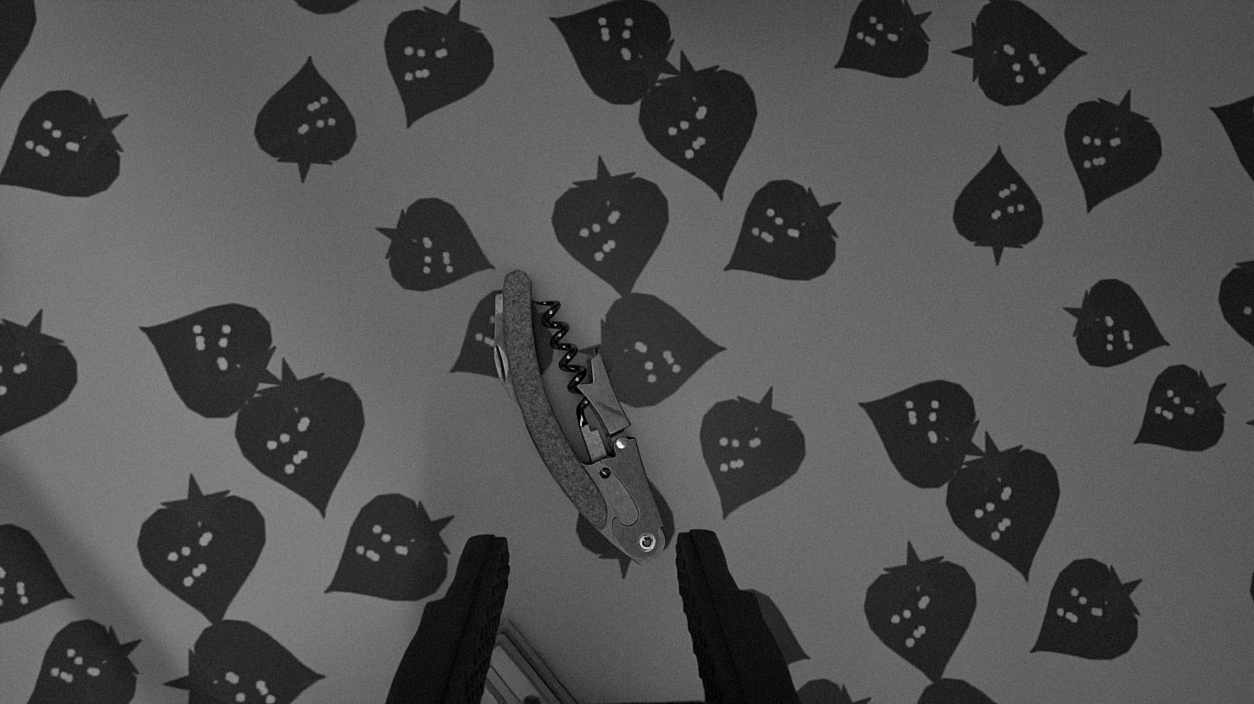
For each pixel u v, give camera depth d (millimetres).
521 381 327
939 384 368
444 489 349
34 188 342
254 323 346
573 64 362
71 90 345
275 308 347
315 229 350
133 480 340
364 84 354
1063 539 369
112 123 346
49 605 335
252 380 345
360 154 353
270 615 342
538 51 361
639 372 358
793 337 364
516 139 358
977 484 367
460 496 350
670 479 357
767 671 126
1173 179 381
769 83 368
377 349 350
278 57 352
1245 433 378
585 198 359
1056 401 372
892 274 369
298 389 347
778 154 367
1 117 342
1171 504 374
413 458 349
